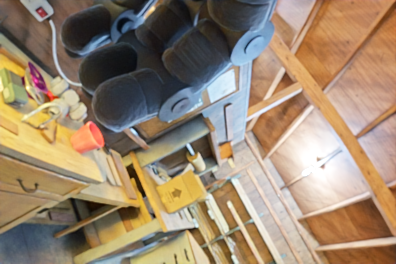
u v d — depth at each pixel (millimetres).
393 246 2530
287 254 4182
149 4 89
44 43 849
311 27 2656
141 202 2341
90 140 915
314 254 4088
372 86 2214
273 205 4520
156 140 2075
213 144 2346
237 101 2217
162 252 2732
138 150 2068
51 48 885
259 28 63
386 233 2590
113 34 88
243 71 1806
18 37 767
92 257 1817
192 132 2053
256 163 4830
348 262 3472
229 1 56
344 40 2316
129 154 2064
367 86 2272
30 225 1580
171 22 79
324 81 2819
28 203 872
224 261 4150
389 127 2180
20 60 760
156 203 1894
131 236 1839
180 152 2653
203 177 4889
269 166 4773
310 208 4069
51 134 775
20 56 808
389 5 1625
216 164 3236
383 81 2073
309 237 4219
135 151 2069
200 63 68
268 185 4657
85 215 2076
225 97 1998
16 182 717
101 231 2105
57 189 908
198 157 2574
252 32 64
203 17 70
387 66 1974
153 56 74
